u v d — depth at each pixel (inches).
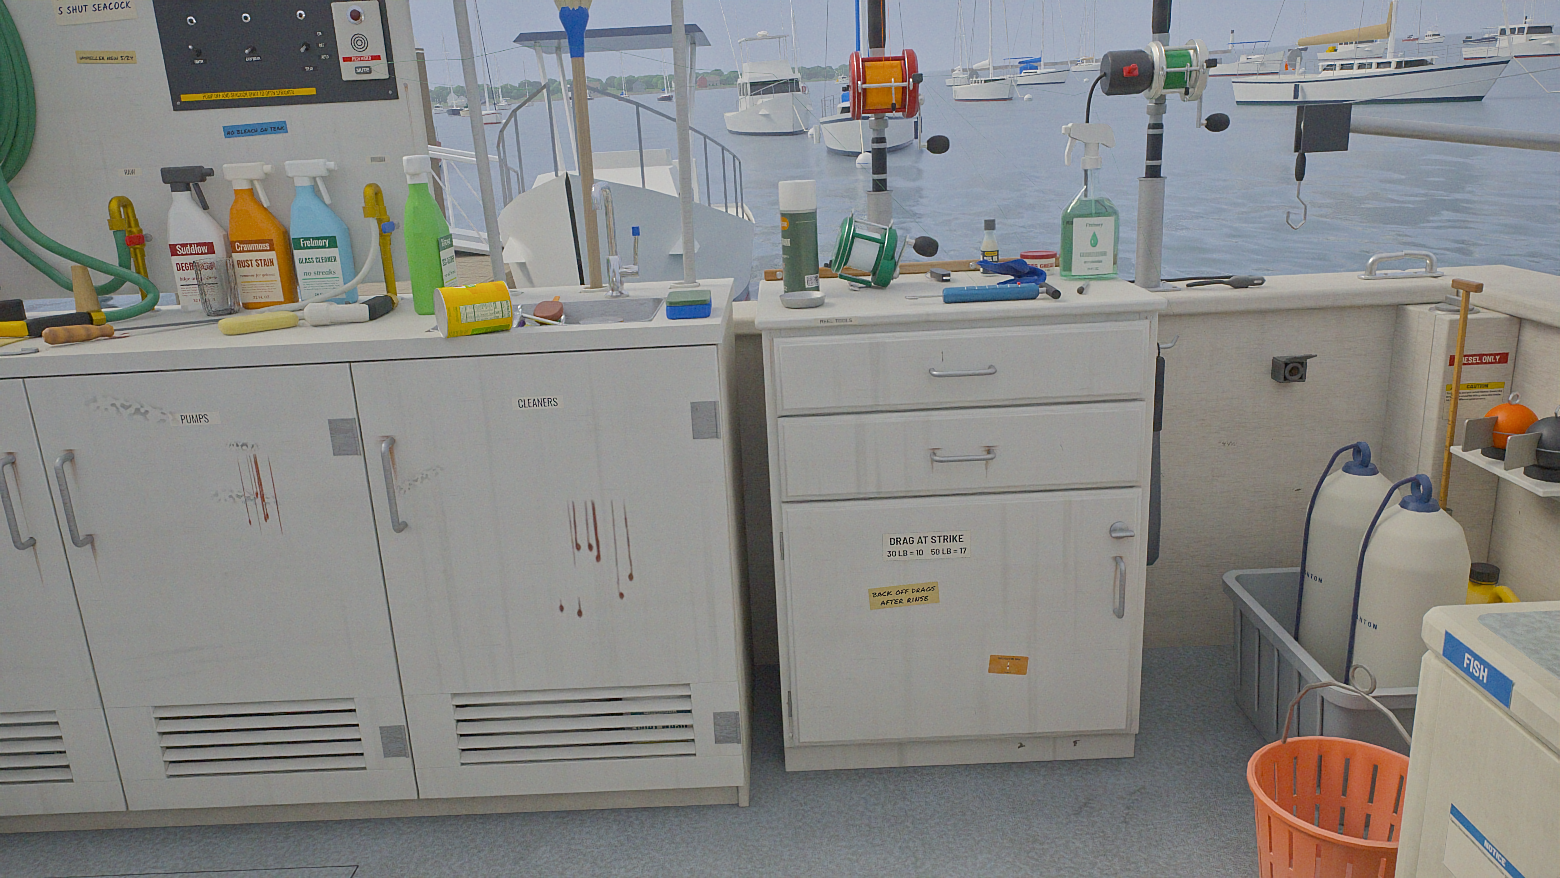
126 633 72.31
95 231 83.31
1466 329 81.05
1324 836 58.40
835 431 71.76
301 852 74.14
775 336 70.84
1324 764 67.19
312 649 72.57
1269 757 66.29
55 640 72.47
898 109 81.51
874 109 81.56
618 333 66.65
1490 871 42.95
